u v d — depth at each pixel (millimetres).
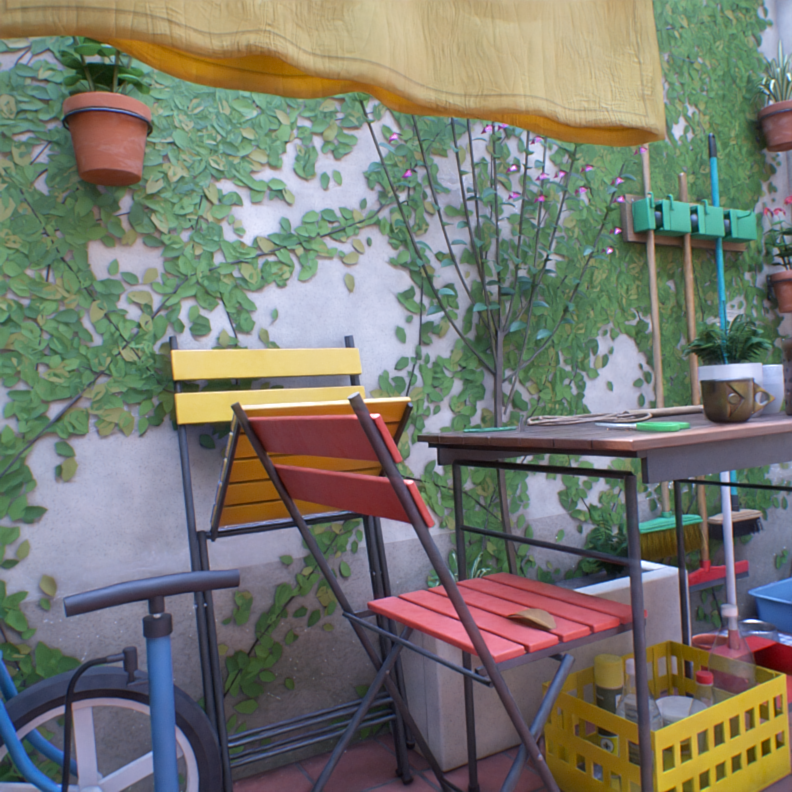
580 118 930
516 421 1944
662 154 2276
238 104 1591
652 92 982
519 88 867
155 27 648
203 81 735
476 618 1104
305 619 1631
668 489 2233
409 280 1802
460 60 858
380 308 1758
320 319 1678
